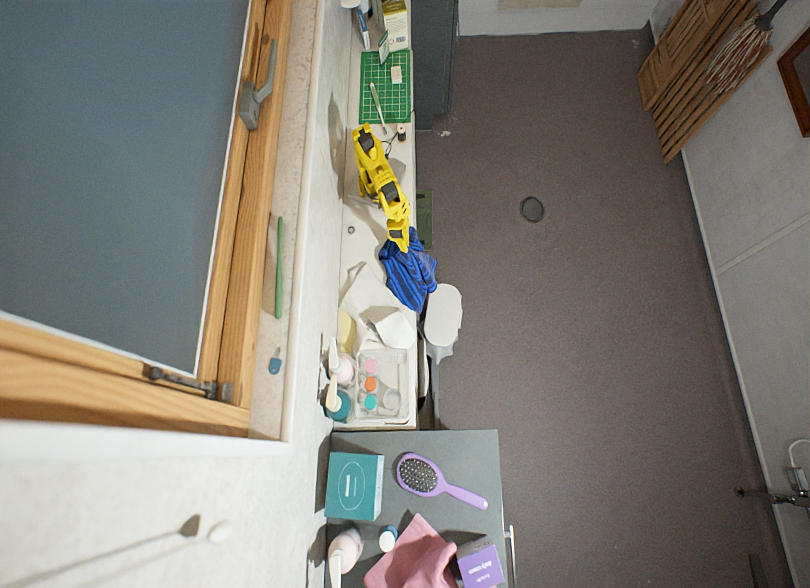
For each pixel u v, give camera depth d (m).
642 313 1.875
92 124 0.441
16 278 0.357
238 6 0.803
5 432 0.220
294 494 0.697
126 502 0.307
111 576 0.256
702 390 1.765
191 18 0.636
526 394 1.775
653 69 2.127
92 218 0.437
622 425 1.728
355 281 1.096
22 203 0.364
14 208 0.357
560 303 1.898
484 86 2.283
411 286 1.093
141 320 0.509
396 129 1.263
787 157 1.483
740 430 1.704
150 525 0.332
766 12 1.471
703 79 1.839
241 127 0.778
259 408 0.698
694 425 1.723
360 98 1.299
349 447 0.958
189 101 0.625
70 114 0.414
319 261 0.907
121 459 0.301
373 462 0.829
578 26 2.358
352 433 0.967
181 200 0.599
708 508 1.628
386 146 1.245
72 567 0.261
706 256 1.893
